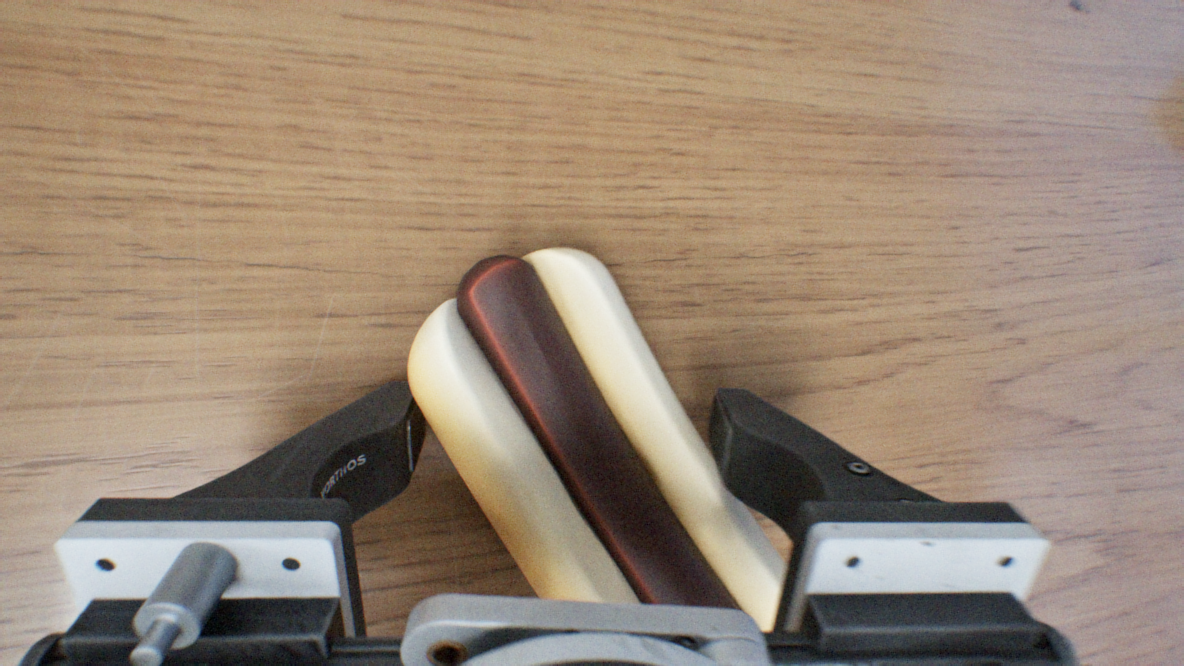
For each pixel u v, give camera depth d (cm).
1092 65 31.9
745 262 23.8
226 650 10.3
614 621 9.5
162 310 17.4
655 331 22.2
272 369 18.1
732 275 23.5
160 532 10.4
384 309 19.3
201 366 17.5
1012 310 28.0
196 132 18.2
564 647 8.4
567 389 16.5
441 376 15.1
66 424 16.4
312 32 19.6
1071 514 27.8
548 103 21.9
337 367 18.7
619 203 22.3
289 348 18.3
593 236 21.9
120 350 17.0
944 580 11.8
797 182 25.0
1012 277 28.3
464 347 15.6
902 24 27.9
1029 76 30.2
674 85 23.6
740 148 24.3
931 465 25.5
